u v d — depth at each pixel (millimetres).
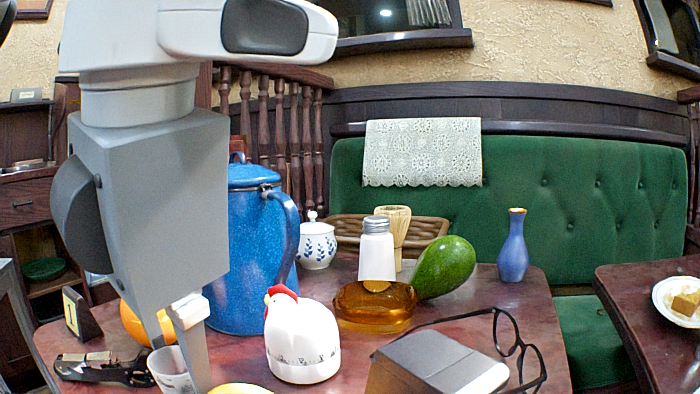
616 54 768
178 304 146
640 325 236
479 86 999
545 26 880
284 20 107
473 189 944
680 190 608
